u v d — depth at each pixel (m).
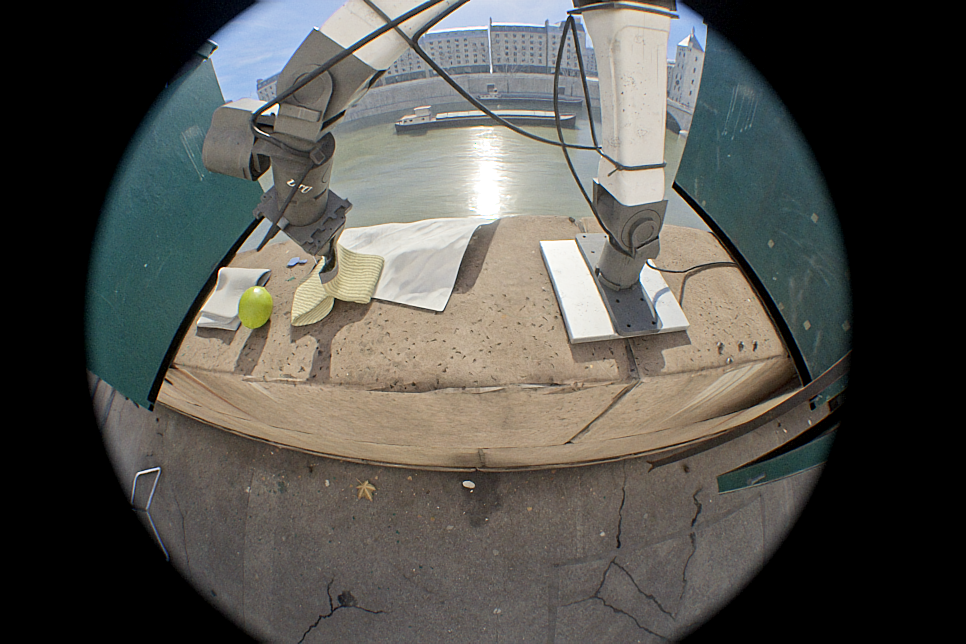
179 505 0.762
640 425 0.470
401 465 0.956
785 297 0.261
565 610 0.596
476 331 0.340
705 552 0.592
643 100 0.145
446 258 0.391
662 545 0.683
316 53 0.097
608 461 0.941
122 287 0.215
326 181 0.205
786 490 0.583
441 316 0.359
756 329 0.295
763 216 0.287
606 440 0.580
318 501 0.920
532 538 0.812
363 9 0.082
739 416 0.628
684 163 0.493
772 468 0.239
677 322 0.307
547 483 0.942
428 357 0.323
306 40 0.087
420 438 0.514
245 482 0.937
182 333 0.375
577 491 0.905
